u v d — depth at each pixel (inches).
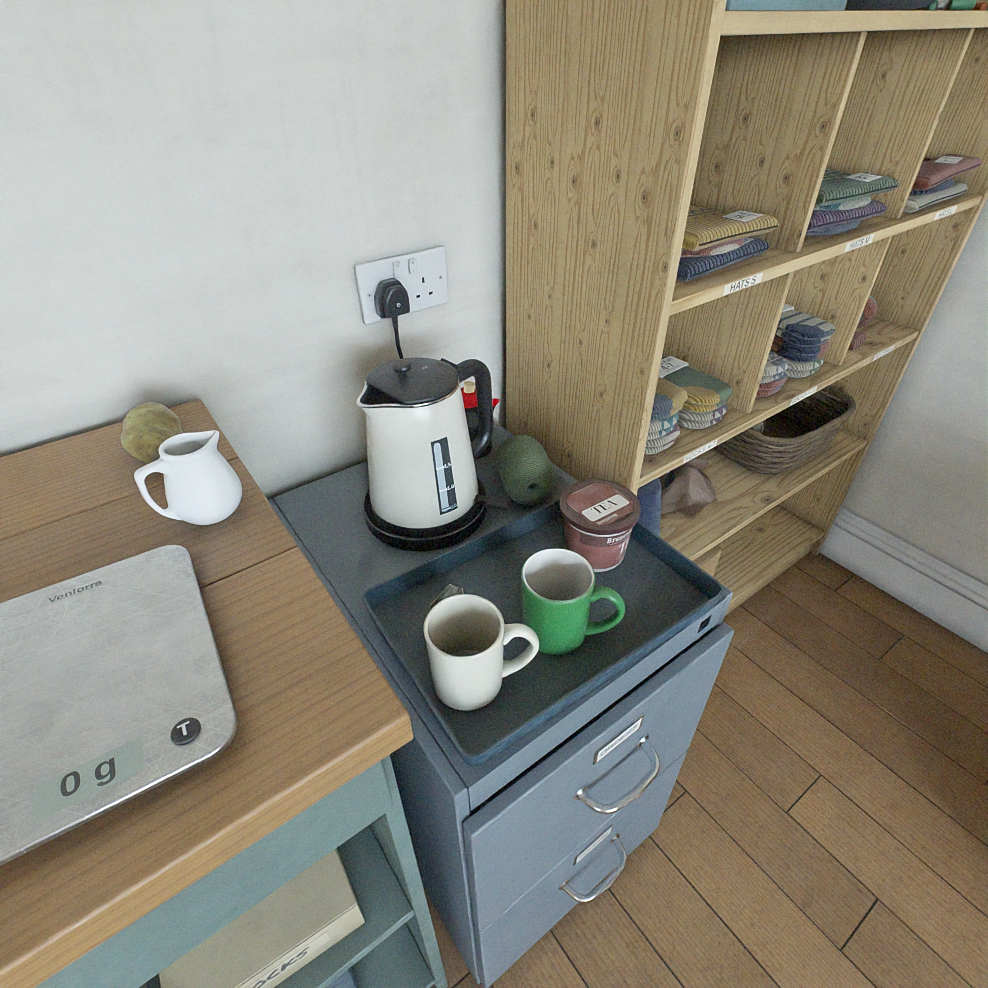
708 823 46.07
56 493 23.45
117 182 23.98
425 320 36.18
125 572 18.96
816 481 65.24
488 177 33.83
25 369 25.31
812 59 29.71
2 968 11.50
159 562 19.30
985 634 57.57
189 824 13.53
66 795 13.39
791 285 46.97
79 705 15.21
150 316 27.13
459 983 38.56
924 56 35.20
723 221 30.96
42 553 20.73
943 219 47.20
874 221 39.19
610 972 38.90
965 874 43.06
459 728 23.04
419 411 27.11
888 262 51.50
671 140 24.16
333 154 28.30
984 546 55.38
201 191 25.86
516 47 29.08
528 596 23.95
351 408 36.19
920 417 55.68
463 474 30.35
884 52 36.67
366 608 28.09
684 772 49.25
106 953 14.29
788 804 47.10
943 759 49.79
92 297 25.44
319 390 34.26
